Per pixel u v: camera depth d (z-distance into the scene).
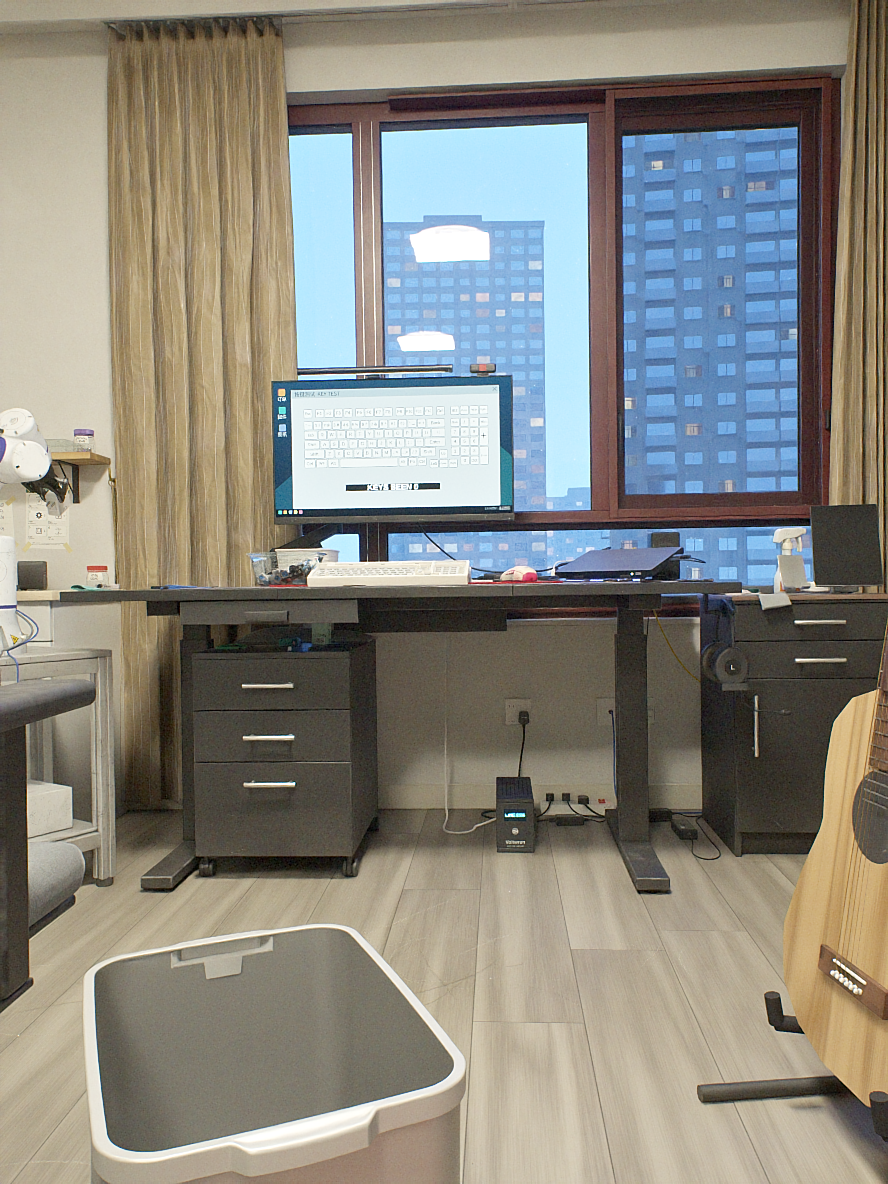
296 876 2.430
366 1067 0.810
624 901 2.209
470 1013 1.652
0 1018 1.671
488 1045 1.539
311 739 2.370
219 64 3.082
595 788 3.095
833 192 3.109
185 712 2.624
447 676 3.129
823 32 3.026
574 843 2.694
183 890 2.337
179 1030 0.817
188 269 3.106
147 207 3.072
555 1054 1.508
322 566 2.387
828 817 1.329
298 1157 0.535
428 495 2.783
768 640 2.517
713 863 2.493
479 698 3.124
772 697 2.517
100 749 2.361
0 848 0.814
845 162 2.946
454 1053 0.627
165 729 3.165
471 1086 1.417
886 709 1.211
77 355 3.182
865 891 1.221
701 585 2.169
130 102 3.101
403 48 3.102
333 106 3.198
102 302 3.174
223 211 3.084
